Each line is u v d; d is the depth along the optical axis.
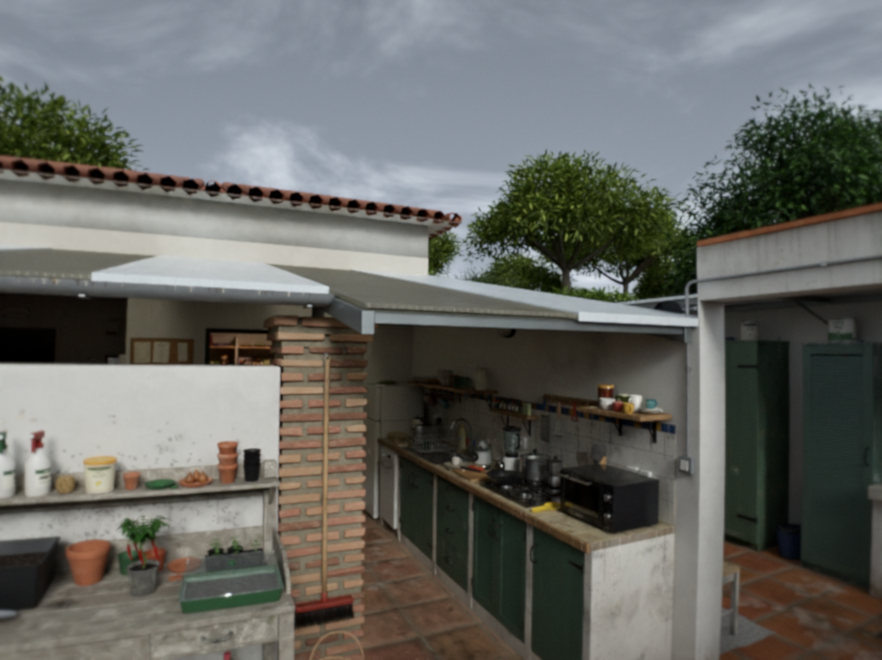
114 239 5.013
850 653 2.892
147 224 5.146
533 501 3.098
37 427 2.047
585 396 3.426
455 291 3.464
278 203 5.443
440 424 5.467
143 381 2.225
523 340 4.118
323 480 2.497
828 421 4.043
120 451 2.175
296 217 5.786
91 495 1.961
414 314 2.017
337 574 2.549
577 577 2.565
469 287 3.860
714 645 2.617
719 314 2.704
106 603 1.803
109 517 2.144
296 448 2.497
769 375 4.685
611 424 3.183
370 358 6.086
